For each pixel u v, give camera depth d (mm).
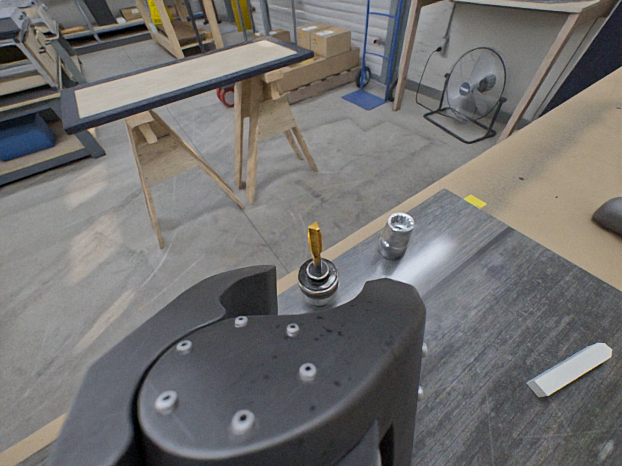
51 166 2054
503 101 1687
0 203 1869
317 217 1541
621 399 182
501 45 1821
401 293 106
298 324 76
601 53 1400
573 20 1214
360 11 2550
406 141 1993
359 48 2611
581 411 180
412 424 88
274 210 1609
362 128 2170
